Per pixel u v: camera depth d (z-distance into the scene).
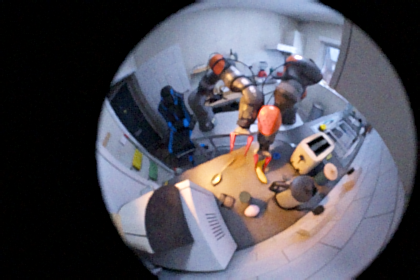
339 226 0.158
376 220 0.054
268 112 0.441
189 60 0.924
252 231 0.415
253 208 0.442
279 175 0.600
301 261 0.117
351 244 0.065
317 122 0.908
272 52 1.423
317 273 0.051
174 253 0.123
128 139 0.452
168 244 0.085
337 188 0.465
